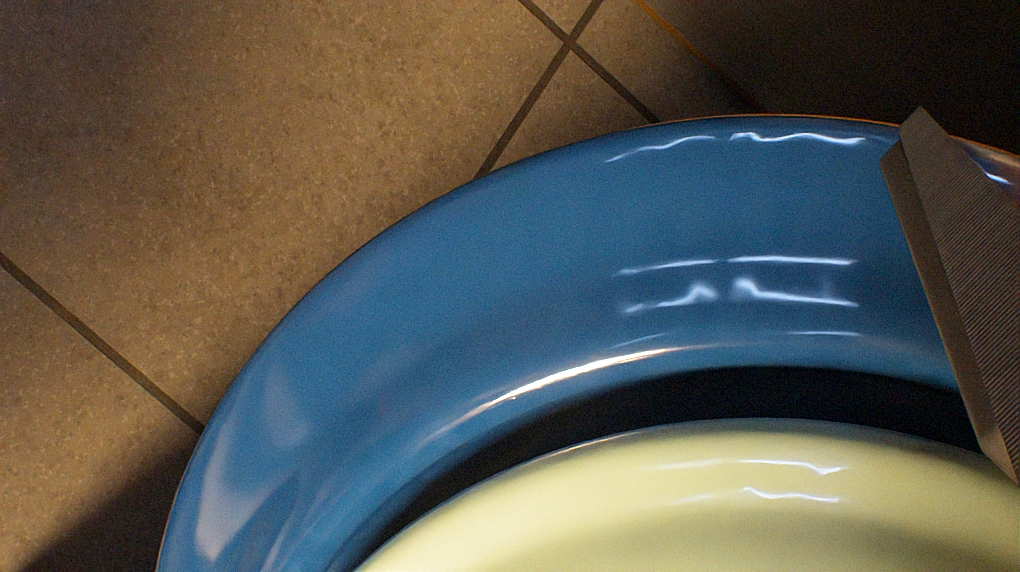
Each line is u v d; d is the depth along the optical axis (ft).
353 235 4.322
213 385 4.195
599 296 0.445
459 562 0.425
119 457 4.120
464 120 4.428
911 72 4.148
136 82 4.217
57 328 4.111
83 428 4.104
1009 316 0.342
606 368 0.440
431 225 0.466
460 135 4.422
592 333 0.441
